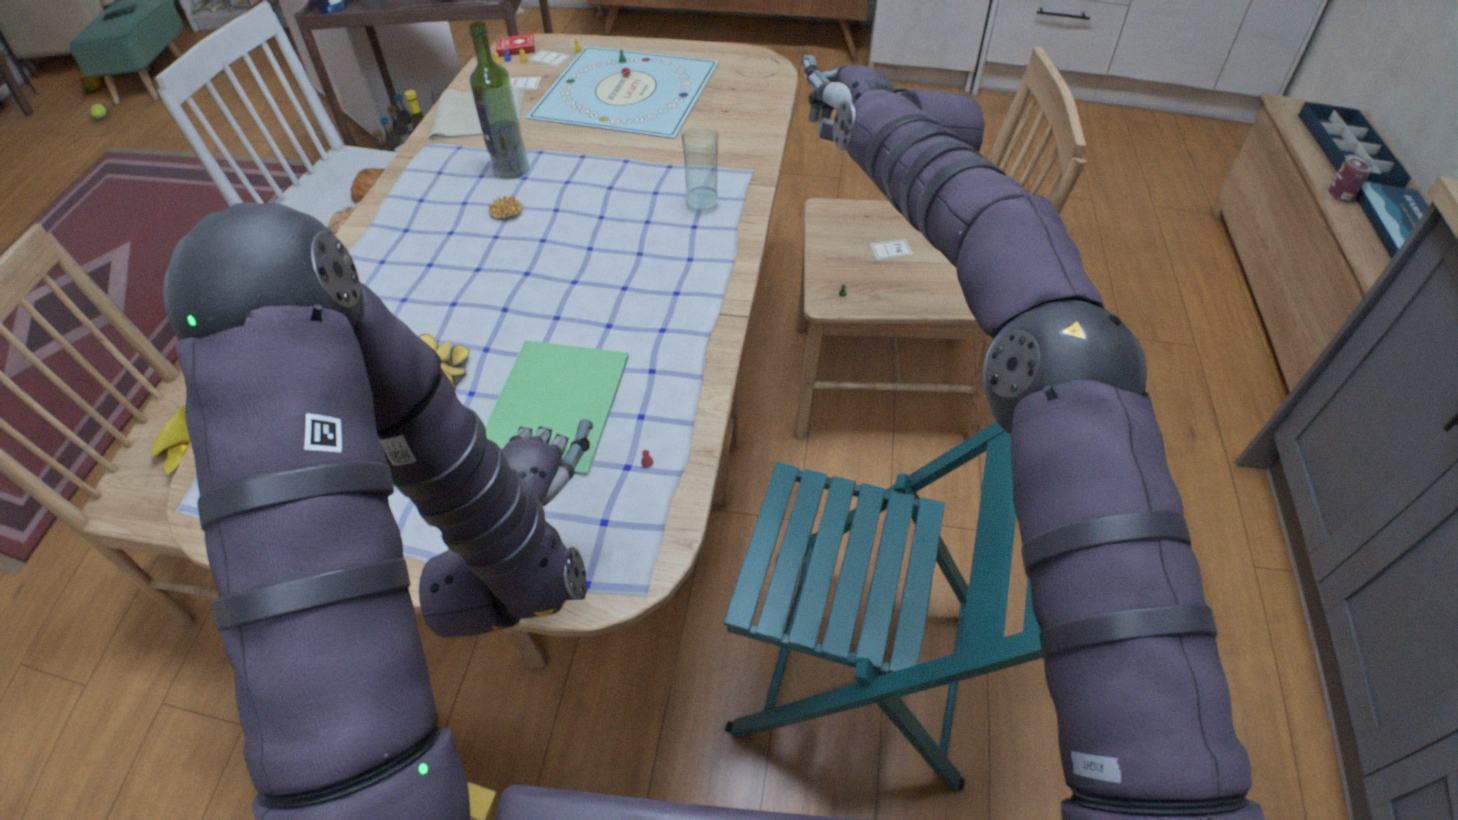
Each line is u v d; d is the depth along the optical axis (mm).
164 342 2267
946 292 1716
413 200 1474
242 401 353
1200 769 348
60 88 3393
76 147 3024
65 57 3618
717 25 3493
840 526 1352
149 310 2358
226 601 343
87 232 2631
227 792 1475
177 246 373
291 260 373
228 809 1454
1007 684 1624
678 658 1667
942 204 574
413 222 1431
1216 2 2632
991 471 1196
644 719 1586
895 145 637
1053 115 1499
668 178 1507
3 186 2875
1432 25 1983
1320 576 1577
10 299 1212
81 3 3085
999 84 3112
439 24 2717
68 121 3174
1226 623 1696
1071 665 400
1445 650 1188
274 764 330
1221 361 2195
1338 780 1465
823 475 1419
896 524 1354
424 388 488
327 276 388
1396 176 1947
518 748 1549
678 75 1756
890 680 1142
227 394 351
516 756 1539
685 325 1257
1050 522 427
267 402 356
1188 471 1957
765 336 2264
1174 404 2096
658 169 1526
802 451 2006
